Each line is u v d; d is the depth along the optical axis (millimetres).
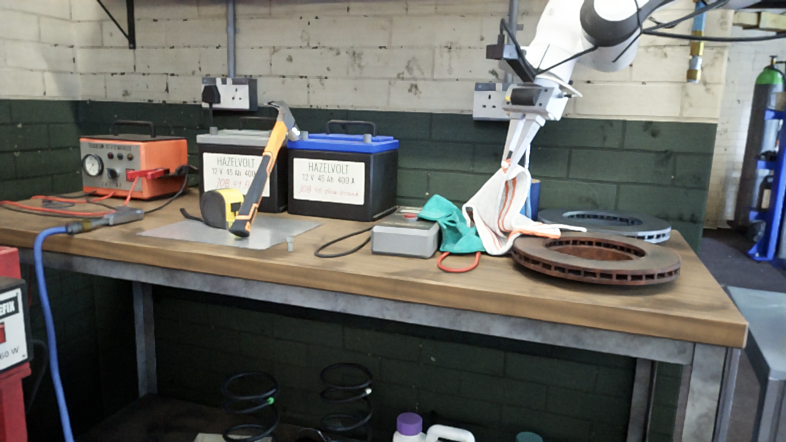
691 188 1275
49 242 1090
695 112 1246
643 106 1276
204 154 1356
